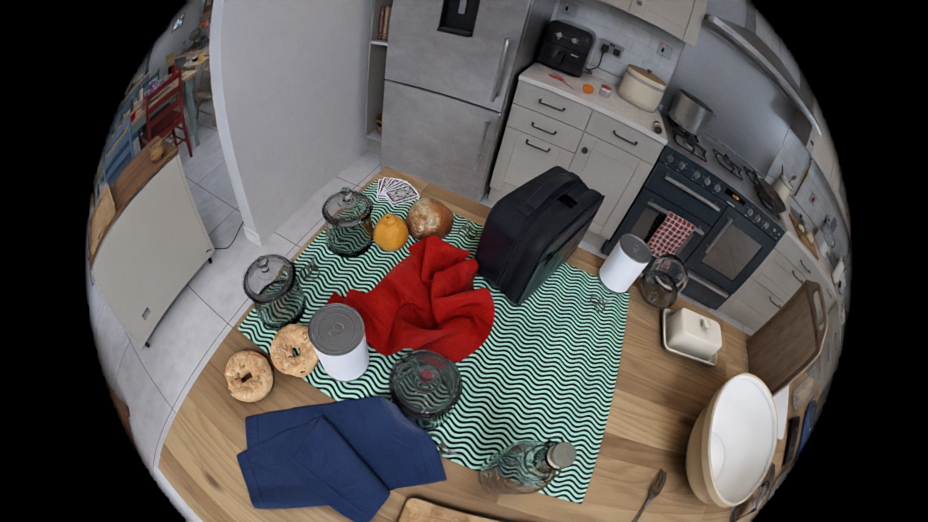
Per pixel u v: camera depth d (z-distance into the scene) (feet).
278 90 4.285
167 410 3.190
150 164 2.976
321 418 1.454
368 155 7.786
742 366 2.118
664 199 5.396
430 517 1.239
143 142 5.222
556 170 2.109
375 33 5.579
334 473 1.312
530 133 5.764
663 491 1.442
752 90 4.407
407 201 2.564
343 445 1.391
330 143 6.374
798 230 4.385
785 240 4.471
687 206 5.250
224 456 1.185
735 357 2.169
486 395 1.750
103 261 2.143
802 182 4.708
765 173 5.442
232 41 2.831
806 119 3.247
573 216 1.846
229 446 1.235
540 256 1.746
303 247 2.142
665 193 5.311
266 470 1.219
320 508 1.187
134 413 2.658
